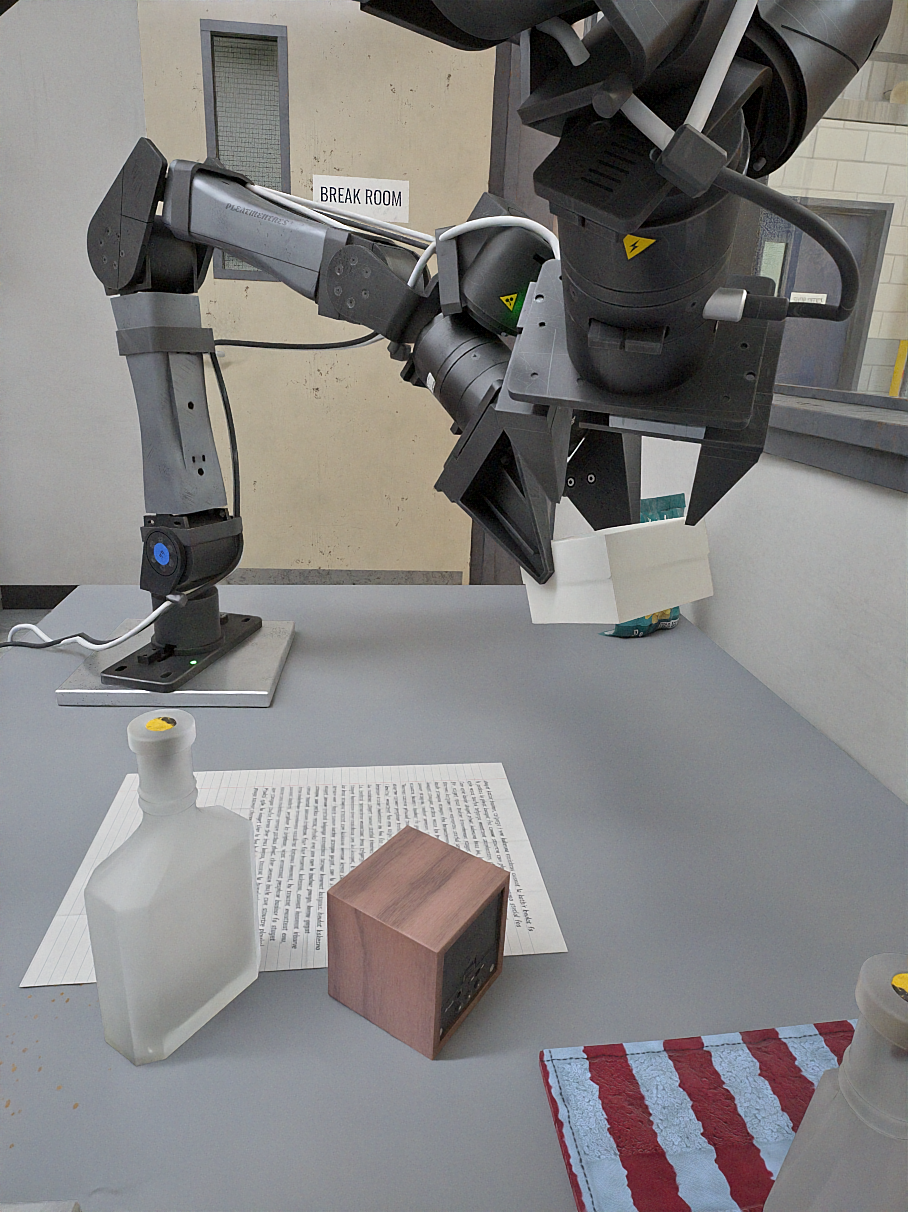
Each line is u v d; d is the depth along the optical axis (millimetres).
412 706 736
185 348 687
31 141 2538
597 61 235
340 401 2632
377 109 2364
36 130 2530
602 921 472
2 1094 350
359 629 923
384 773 619
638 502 530
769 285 328
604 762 652
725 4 217
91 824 542
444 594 1063
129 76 2515
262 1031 388
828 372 6394
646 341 281
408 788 600
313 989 414
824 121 5614
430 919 372
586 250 259
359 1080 364
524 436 378
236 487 759
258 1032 387
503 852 530
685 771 644
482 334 530
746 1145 338
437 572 2860
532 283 372
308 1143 335
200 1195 313
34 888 478
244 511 2722
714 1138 341
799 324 6235
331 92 2338
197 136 2343
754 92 247
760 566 870
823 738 710
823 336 6291
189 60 2279
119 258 651
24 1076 359
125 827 538
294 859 513
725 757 669
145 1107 347
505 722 713
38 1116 341
